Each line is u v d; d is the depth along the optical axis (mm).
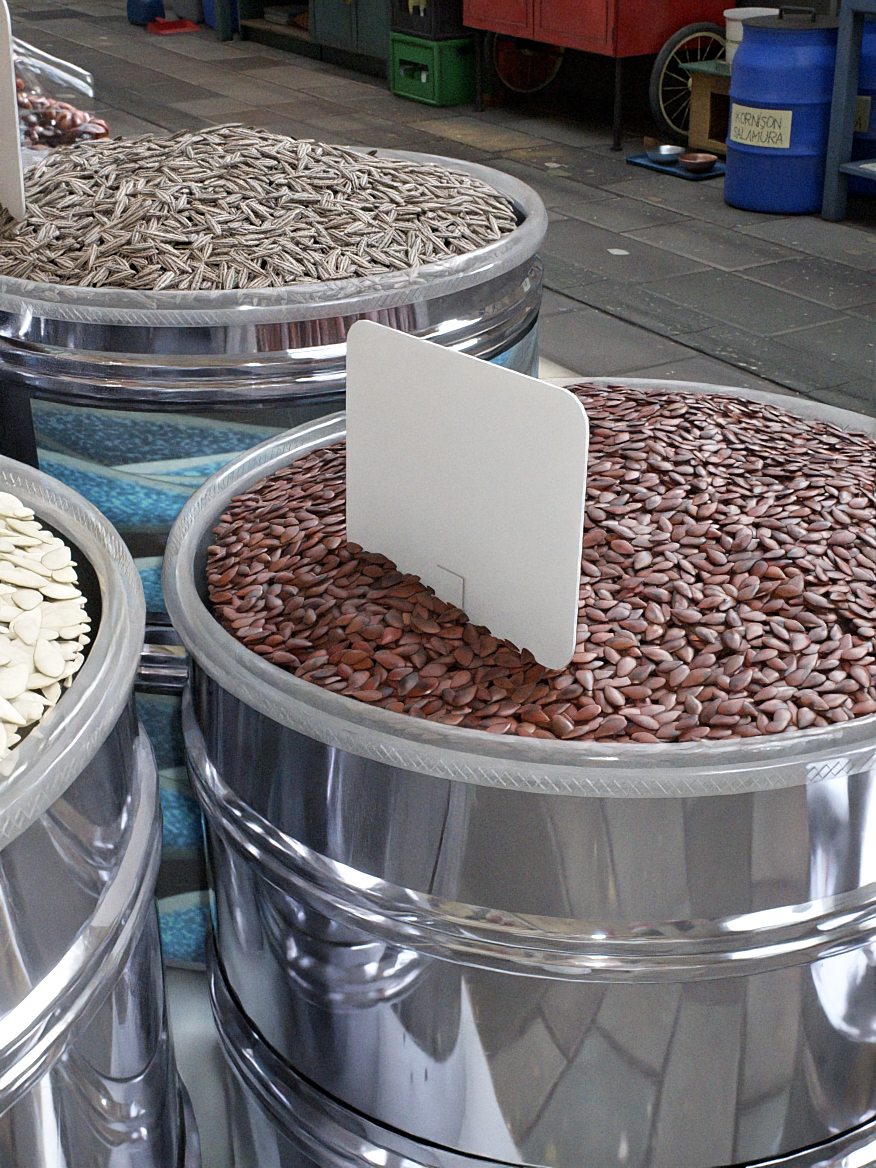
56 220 1040
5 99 1013
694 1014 675
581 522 632
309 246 991
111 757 555
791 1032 691
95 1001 542
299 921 726
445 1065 707
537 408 633
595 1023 676
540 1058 689
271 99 7192
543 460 639
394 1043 716
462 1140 723
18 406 1020
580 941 651
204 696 745
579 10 6003
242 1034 820
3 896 491
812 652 671
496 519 670
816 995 687
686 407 845
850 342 4000
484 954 665
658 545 729
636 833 632
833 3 5740
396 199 1063
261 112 6921
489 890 657
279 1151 818
